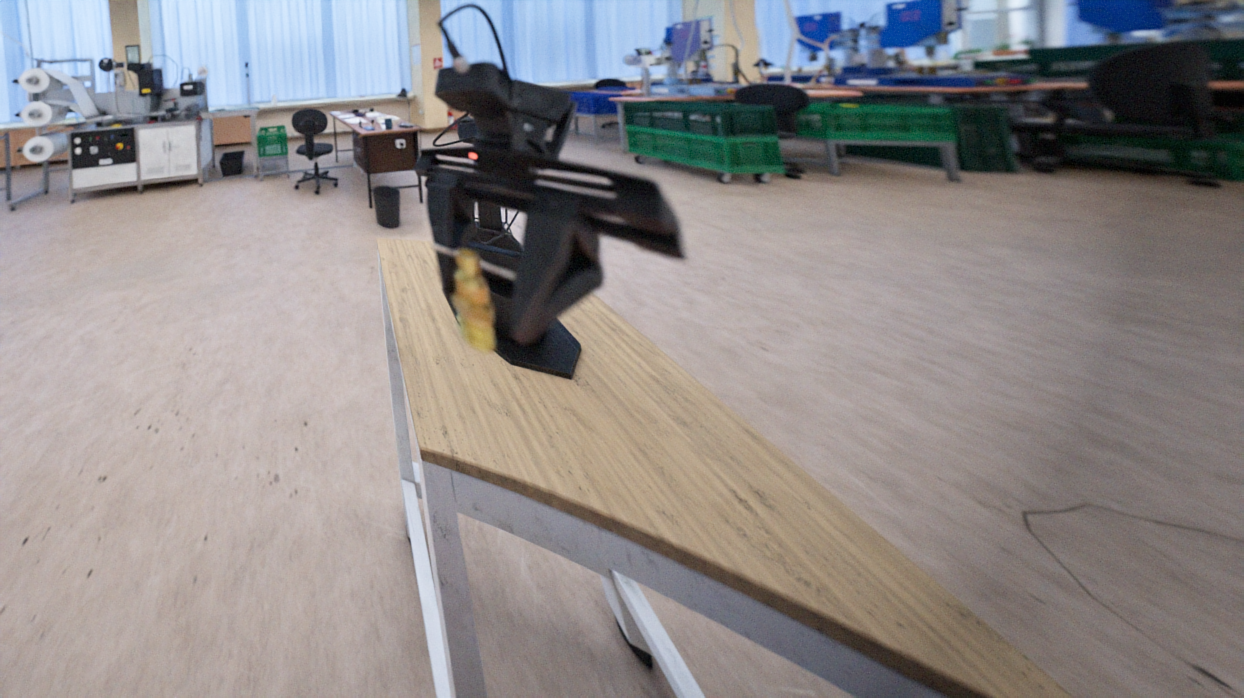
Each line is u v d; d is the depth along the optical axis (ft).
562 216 0.598
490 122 0.801
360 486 3.168
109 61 11.700
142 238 7.863
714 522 1.358
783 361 4.612
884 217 8.359
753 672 2.679
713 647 2.716
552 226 0.598
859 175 10.752
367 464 3.295
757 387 4.258
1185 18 14.429
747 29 19.922
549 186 0.680
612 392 1.689
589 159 11.981
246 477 3.280
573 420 1.564
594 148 13.391
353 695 2.454
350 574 2.784
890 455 3.880
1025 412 4.521
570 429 1.533
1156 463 4.288
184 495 3.238
